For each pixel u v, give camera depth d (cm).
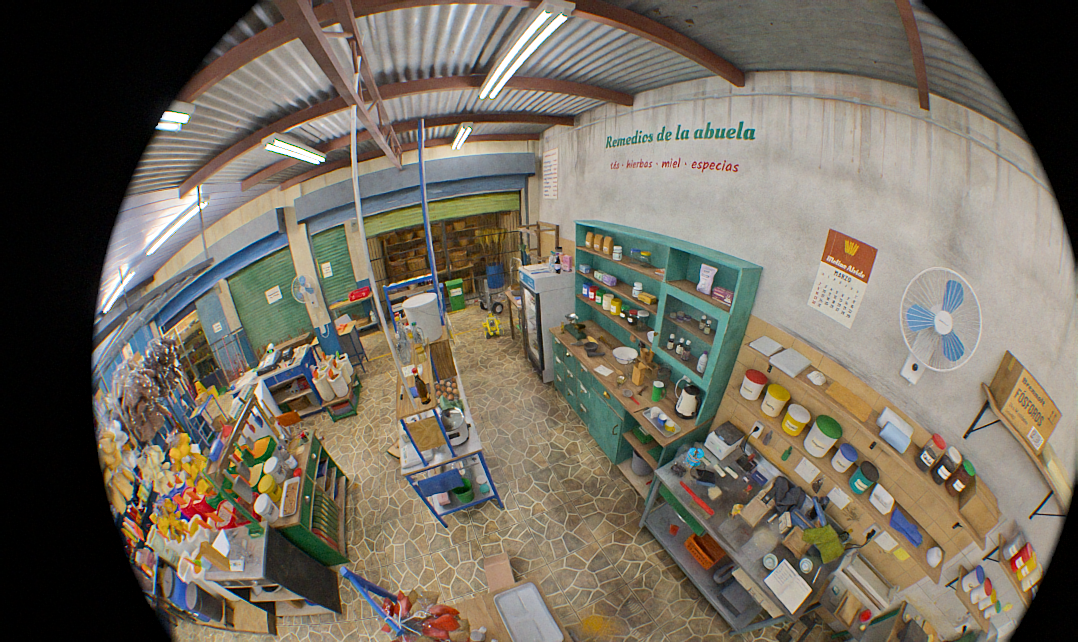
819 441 114.1
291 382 286.3
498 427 311.4
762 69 75.9
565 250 350.7
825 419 118.1
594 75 126.1
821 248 105.1
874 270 83.3
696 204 165.1
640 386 234.5
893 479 87.6
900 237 65.0
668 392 228.8
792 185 104.3
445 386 226.5
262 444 149.7
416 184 260.1
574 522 223.6
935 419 64.9
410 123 165.1
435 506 199.8
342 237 392.4
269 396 216.7
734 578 161.1
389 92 87.5
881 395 93.6
